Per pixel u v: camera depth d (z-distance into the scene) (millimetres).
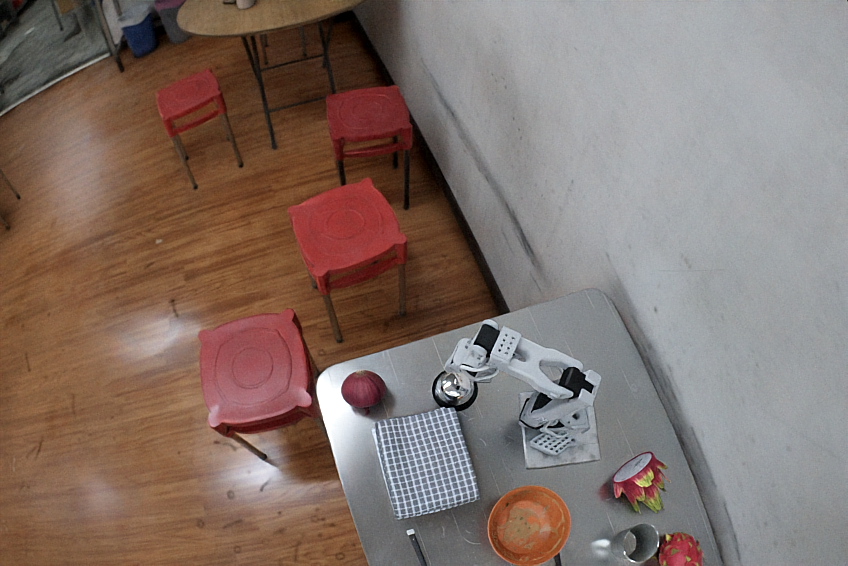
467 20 1296
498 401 878
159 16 2864
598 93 846
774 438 580
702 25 512
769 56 418
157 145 2289
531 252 1406
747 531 647
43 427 1483
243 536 1372
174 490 1430
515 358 670
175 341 1719
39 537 1235
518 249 1496
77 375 1617
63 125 2481
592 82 850
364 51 2702
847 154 350
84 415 1534
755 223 559
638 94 731
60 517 1303
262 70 2370
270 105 2424
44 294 1805
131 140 2327
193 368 1667
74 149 2330
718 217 638
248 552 1345
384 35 2286
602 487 791
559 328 955
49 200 2116
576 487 793
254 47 2034
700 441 794
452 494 729
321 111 2386
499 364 637
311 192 2094
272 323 1254
